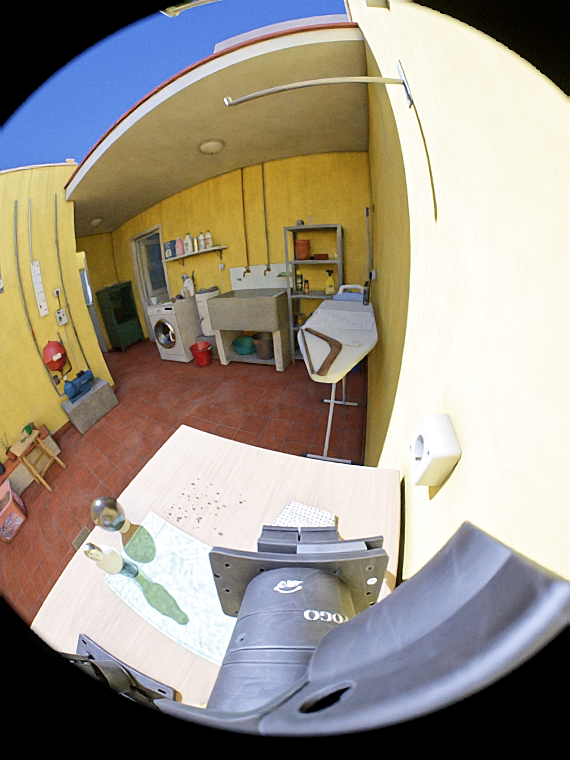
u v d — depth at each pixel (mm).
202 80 357
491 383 143
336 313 1279
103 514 188
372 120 720
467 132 86
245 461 409
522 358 101
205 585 175
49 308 1148
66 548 423
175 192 2114
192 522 276
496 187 91
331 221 1976
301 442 1496
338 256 1850
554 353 67
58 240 1008
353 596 72
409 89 137
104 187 1138
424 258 354
